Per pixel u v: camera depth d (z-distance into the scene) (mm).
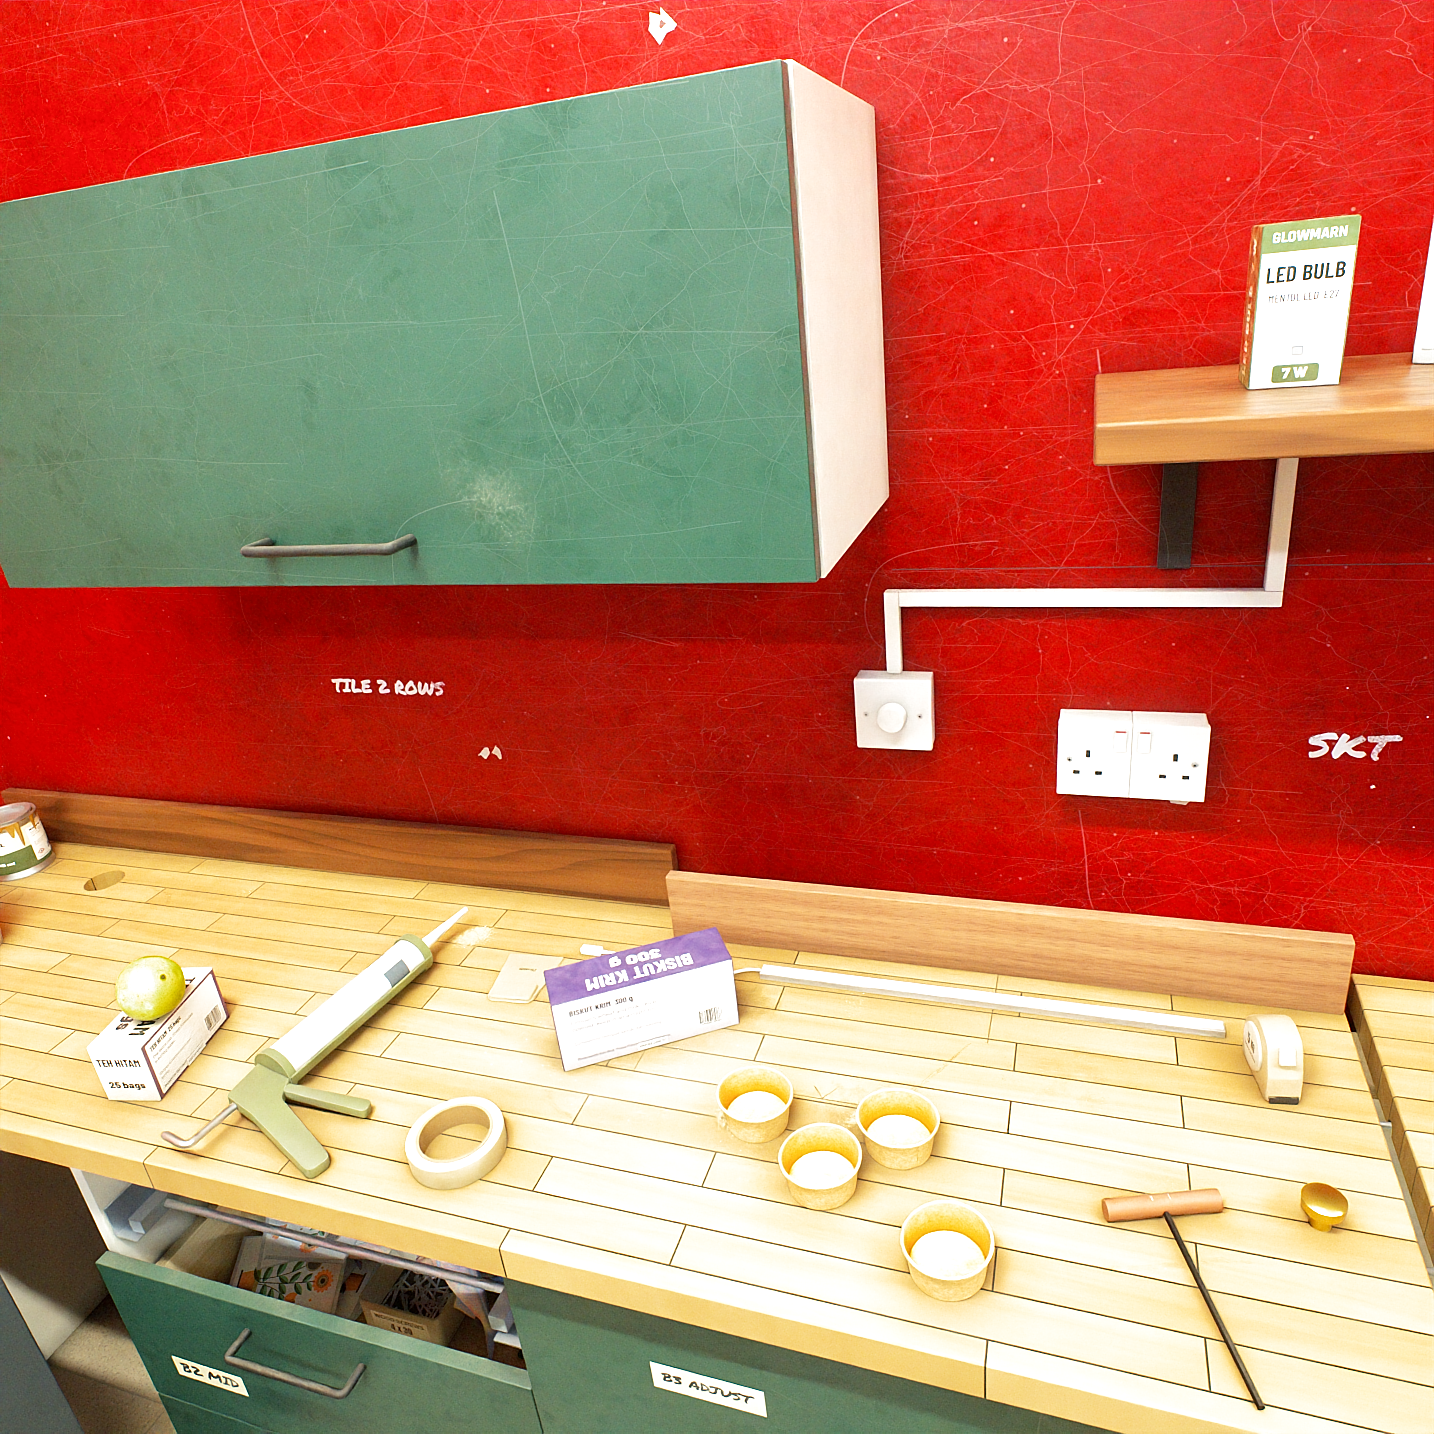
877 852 1262
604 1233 911
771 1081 1032
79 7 1152
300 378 882
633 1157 987
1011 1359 771
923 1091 1026
